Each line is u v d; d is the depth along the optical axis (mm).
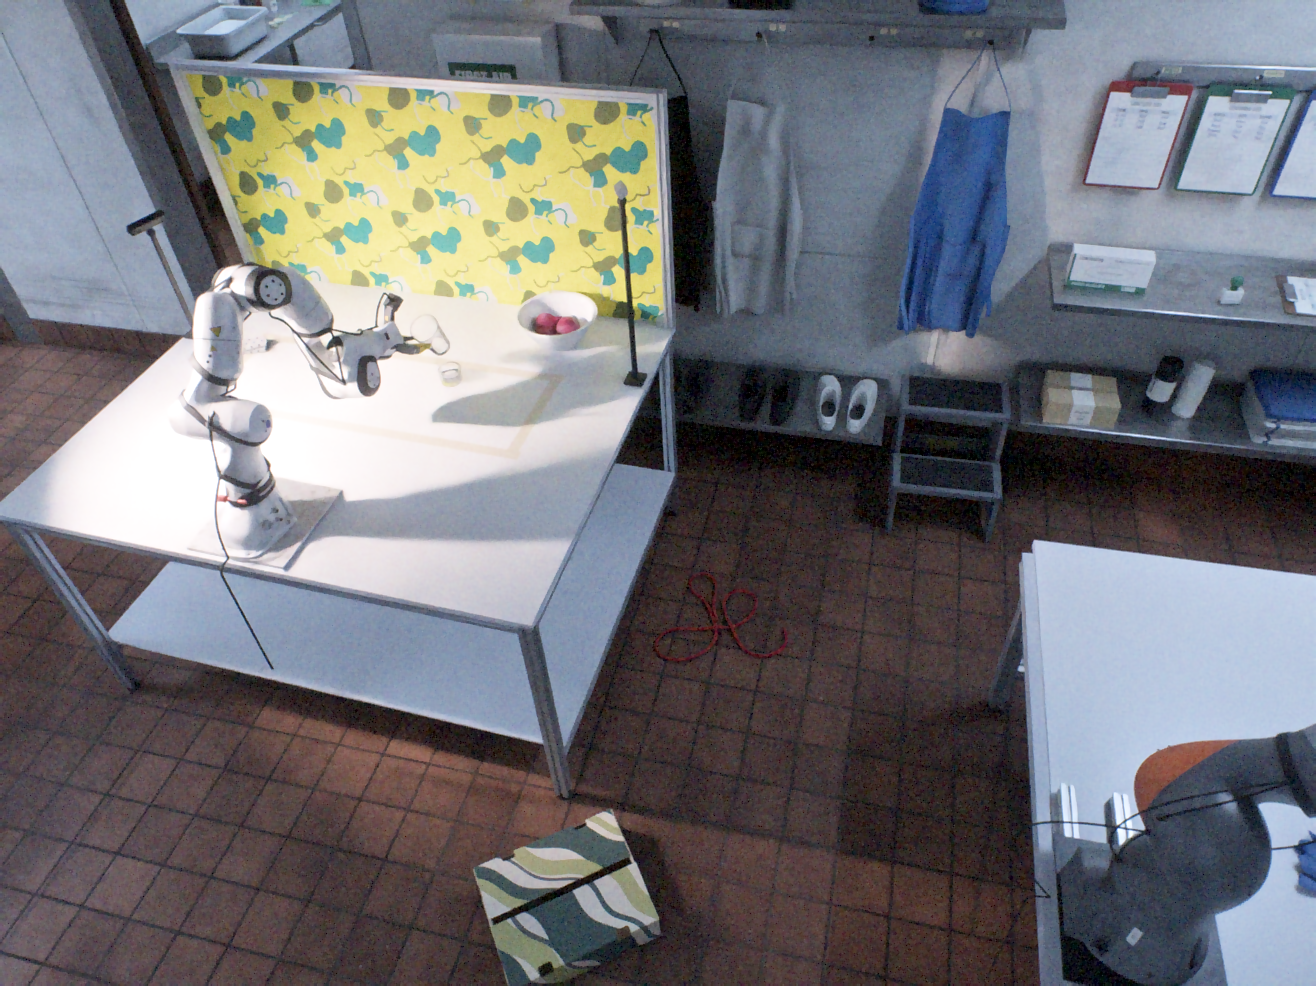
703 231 3373
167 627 3104
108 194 4047
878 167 3160
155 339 4578
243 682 3217
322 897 2665
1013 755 2881
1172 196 2994
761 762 2905
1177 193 2985
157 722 3117
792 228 3285
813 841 2715
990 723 2965
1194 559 3410
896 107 3016
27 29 3598
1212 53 2704
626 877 2524
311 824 2828
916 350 3598
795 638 3240
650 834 2754
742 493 3770
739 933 2539
